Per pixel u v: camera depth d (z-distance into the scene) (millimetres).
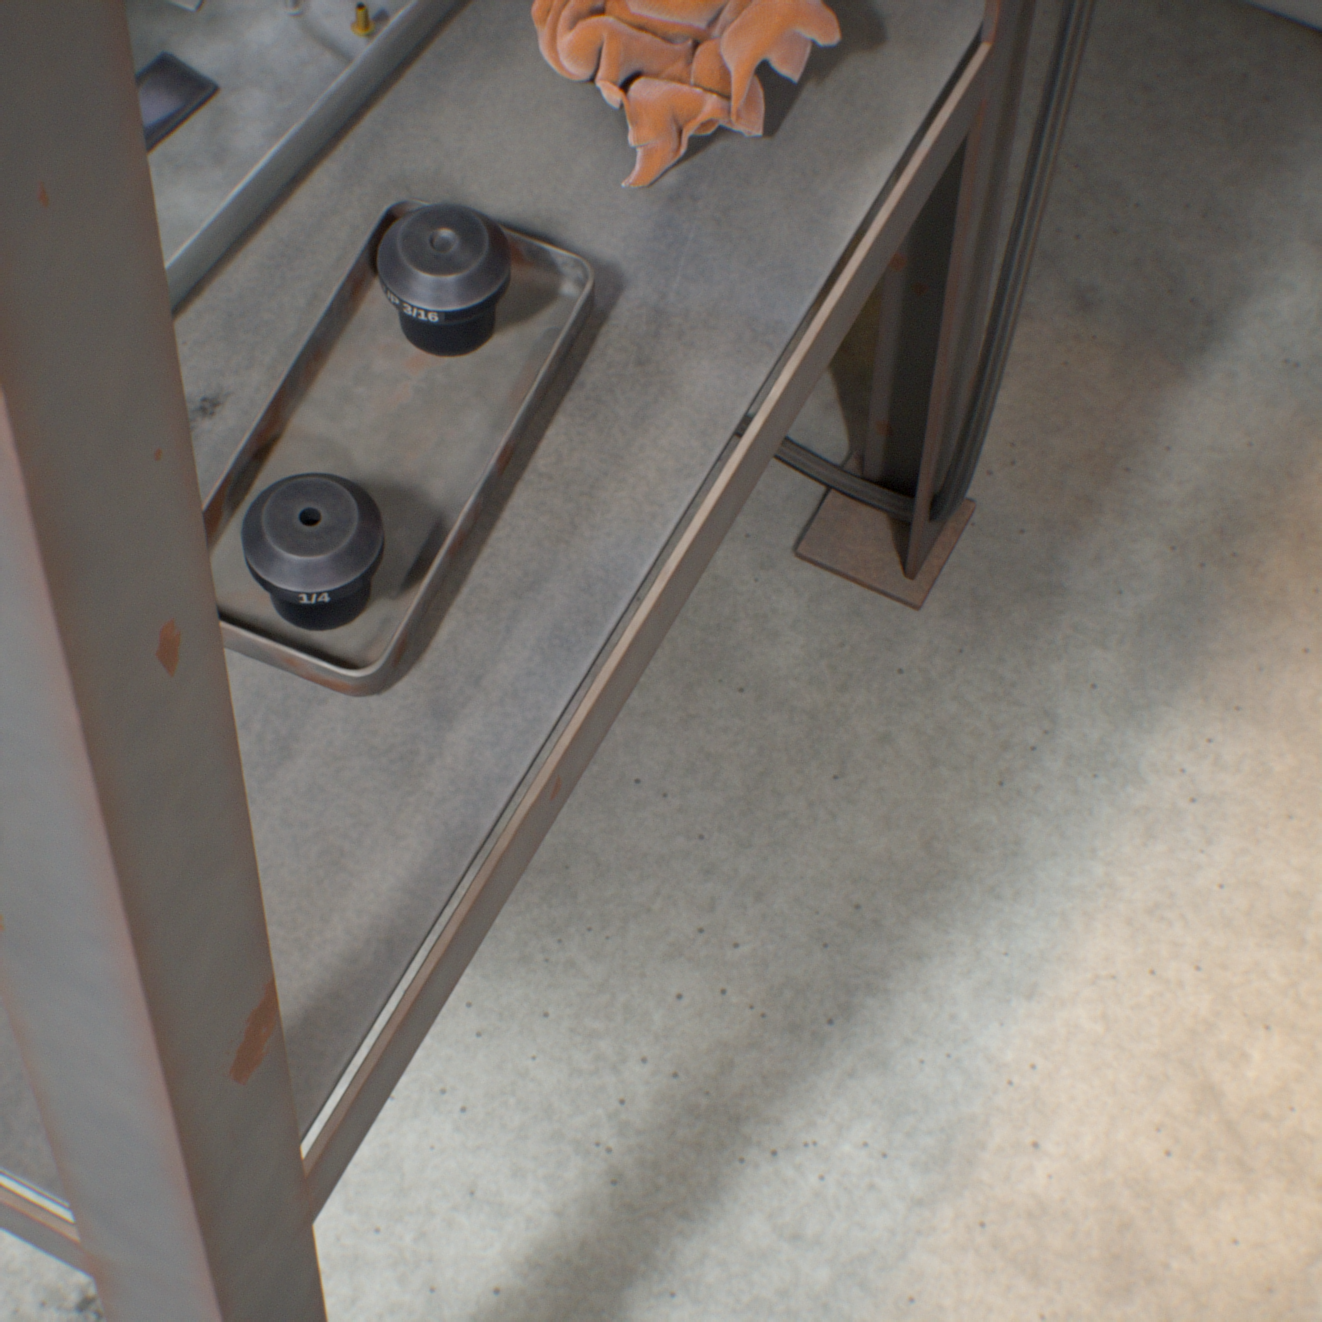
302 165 936
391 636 849
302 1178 769
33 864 576
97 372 465
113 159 440
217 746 581
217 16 971
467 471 879
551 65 962
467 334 892
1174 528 1299
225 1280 742
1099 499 1307
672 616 896
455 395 893
